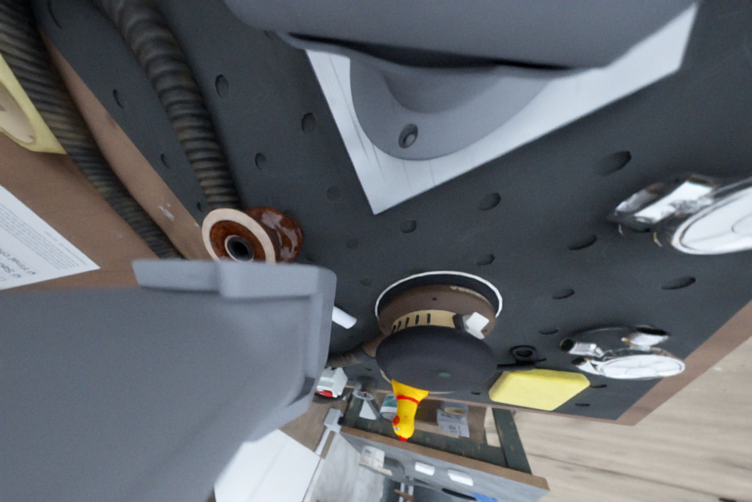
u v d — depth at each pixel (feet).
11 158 0.789
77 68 0.581
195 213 0.824
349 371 1.367
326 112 0.464
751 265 0.408
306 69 0.426
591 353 0.562
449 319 0.551
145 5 0.398
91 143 0.726
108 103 0.623
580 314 0.589
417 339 0.466
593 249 0.475
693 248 0.324
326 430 2.511
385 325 0.730
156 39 0.420
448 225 0.542
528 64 0.209
